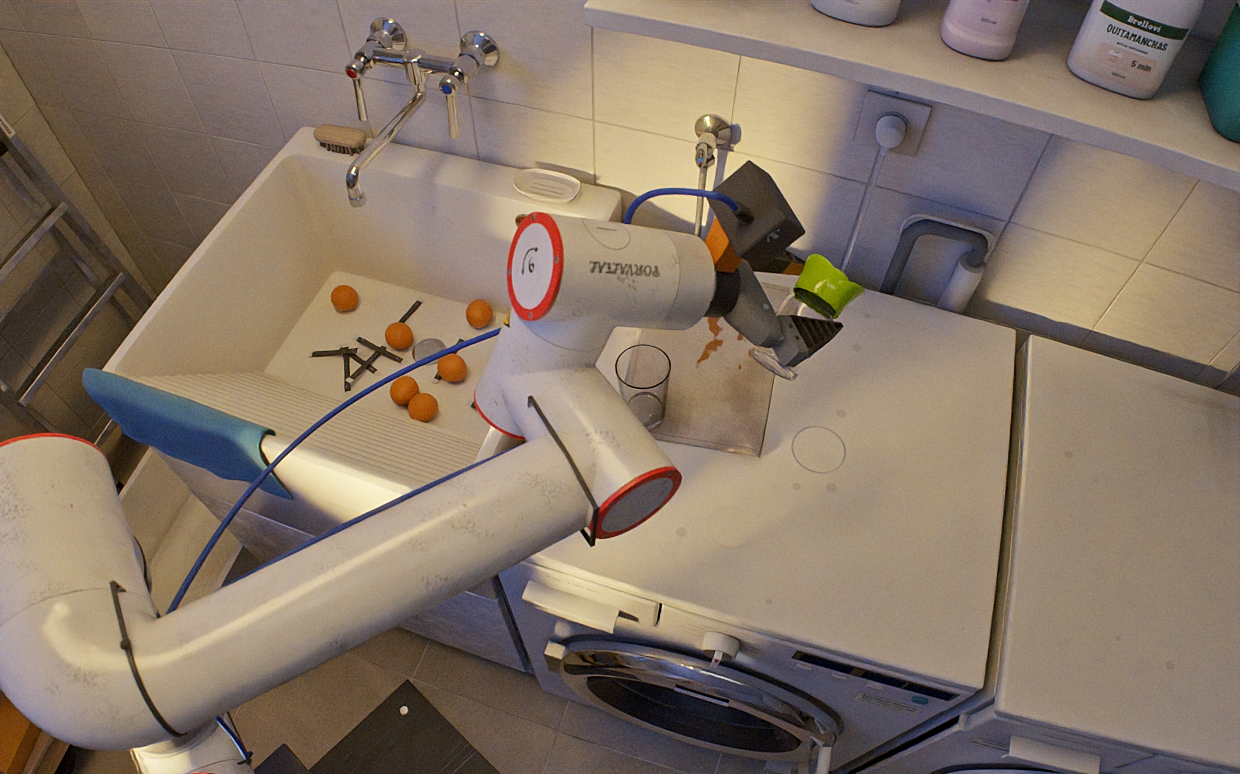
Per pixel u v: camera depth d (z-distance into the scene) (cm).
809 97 100.3
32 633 43.0
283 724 159.1
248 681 47.1
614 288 56.8
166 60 129.5
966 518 97.0
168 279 197.7
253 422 99.0
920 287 120.9
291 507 115.1
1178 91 68.7
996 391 107.8
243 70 126.5
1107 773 97.1
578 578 94.7
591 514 56.7
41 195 160.4
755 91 102.2
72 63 137.1
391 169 125.8
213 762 77.2
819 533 95.7
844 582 92.3
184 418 98.8
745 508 97.4
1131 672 85.8
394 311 147.7
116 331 196.1
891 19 70.7
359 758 155.0
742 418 104.2
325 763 154.0
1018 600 91.0
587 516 57.2
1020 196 101.5
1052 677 85.7
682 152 114.5
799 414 105.1
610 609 98.5
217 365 126.2
